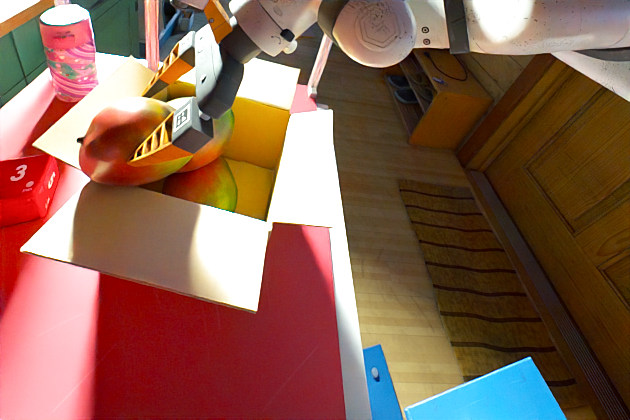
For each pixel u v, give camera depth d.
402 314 0.978
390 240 1.172
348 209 1.242
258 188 0.466
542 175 1.278
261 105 0.430
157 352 0.304
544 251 1.207
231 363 0.309
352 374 0.324
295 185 0.329
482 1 0.283
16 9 0.606
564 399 0.884
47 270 0.338
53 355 0.288
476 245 1.226
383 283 1.041
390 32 0.229
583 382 0.931
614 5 0.232
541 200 1.257
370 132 1.646
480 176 1.546
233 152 0.493
